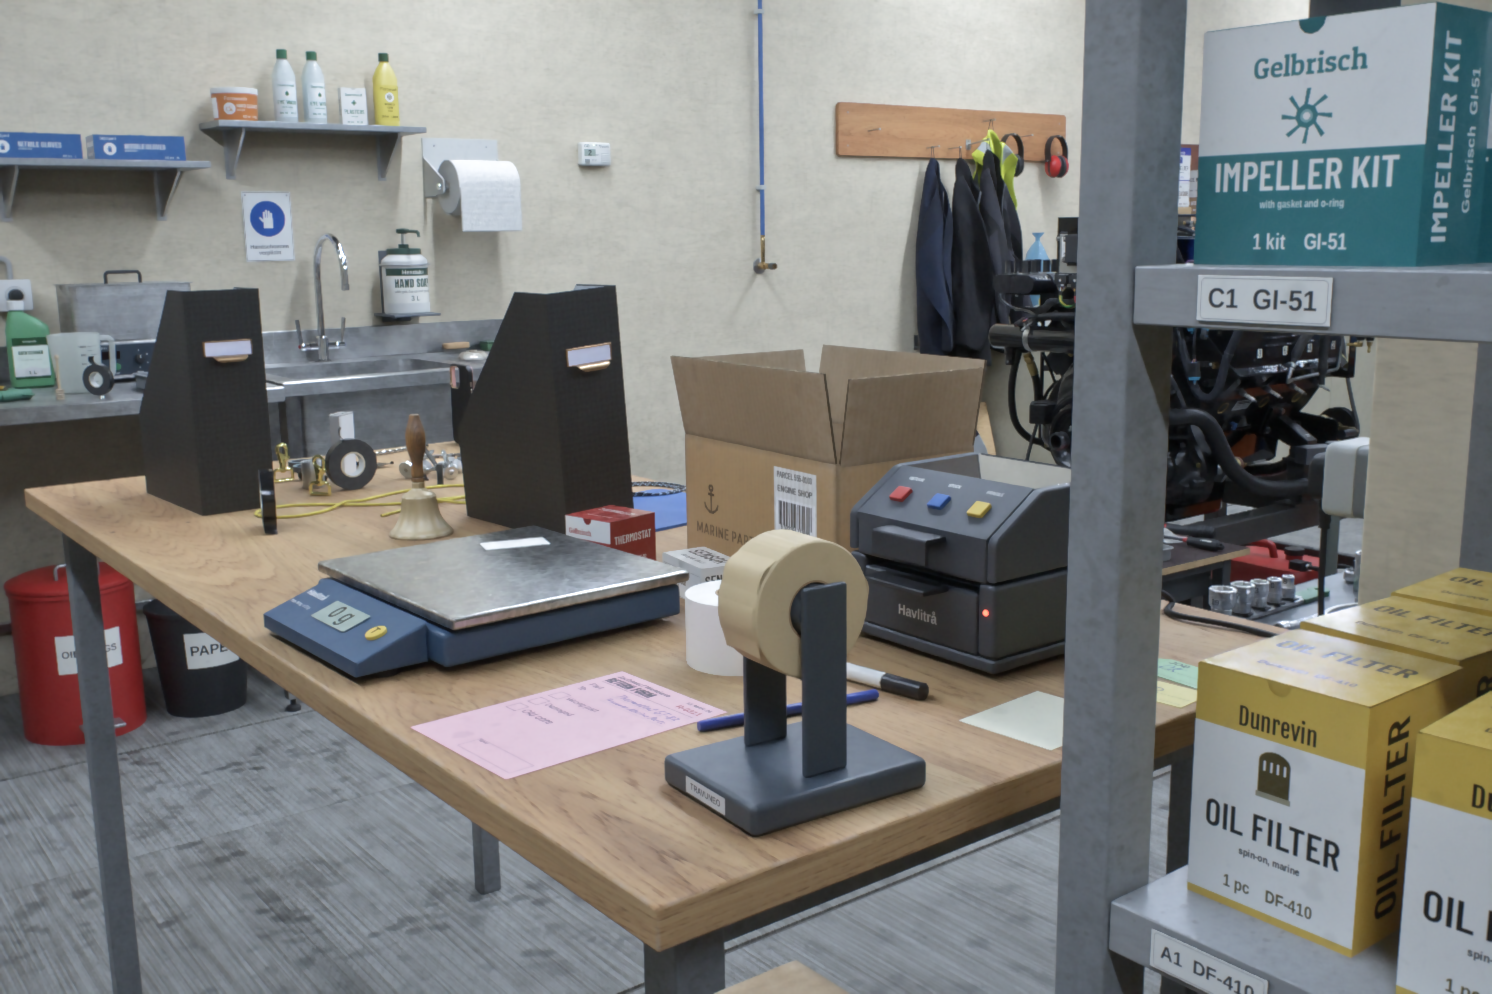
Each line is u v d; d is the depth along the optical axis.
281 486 2.204
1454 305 0.584
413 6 4.447
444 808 3.173
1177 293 0.690
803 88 5.460
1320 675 0.734
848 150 5.623
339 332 4.436
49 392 3.600
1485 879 0.637
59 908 2.724
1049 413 4.123
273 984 2.436
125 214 4.011
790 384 1.478
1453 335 0.586
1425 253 0.633
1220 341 3.917
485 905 2.712
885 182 5.794
